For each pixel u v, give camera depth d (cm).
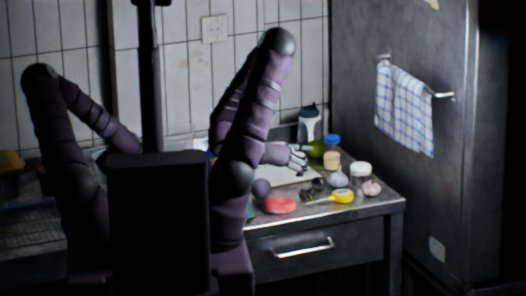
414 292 460.0
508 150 380.9
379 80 404.6
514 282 396.2
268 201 400.2
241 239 351.3
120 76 426.3
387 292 418.7
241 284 336.8
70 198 337.8
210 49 434.8
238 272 336.2
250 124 344.2
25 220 392.0
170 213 319.2
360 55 433.3
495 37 366.8
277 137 451.5
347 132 451.8
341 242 404.6
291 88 458.4
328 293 442.4
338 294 481.3
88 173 339.9
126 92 428.9
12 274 377.1
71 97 367.2
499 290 395.1
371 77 428.4
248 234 390.8
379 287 460.2
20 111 425.3
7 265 374.8
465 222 386.2
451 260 397.6
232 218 344.0
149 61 321.5
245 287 337.2
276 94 348.2
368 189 406.6
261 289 472.2
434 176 399.3
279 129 450.8
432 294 424.5
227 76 440.1
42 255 377.7
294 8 448.9
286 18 449.0
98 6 423.4
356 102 441.6
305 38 454.1
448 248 398.2
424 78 395.7
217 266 338.6
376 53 422.4
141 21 318.6
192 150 323.0
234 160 343.1
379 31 418.1
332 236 402.7
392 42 411.1
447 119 386.7
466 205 384.1
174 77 433.3
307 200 407.2
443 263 402.5
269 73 347.6
